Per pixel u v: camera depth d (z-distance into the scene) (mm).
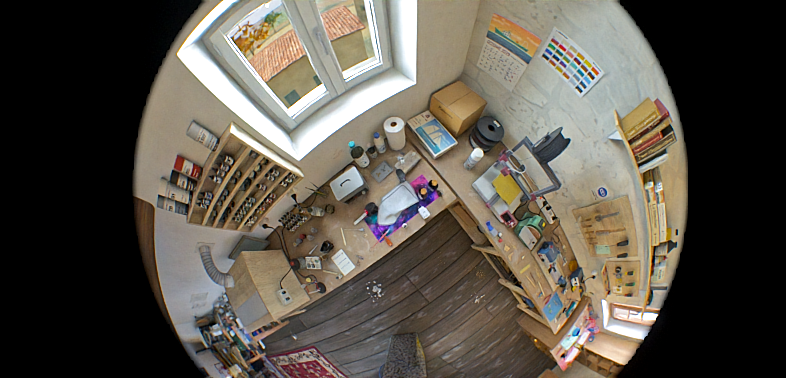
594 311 555
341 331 1372
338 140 817
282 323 1215
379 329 1404
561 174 745
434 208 986
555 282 777
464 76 974
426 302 1505
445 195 1006
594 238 561
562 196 811
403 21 481
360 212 985
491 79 802
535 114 701
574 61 282
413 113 1085
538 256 857
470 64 848
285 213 936
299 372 981
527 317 1231
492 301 1467
